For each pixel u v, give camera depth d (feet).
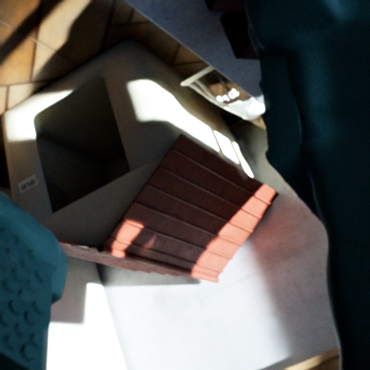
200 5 2.472
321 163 0.345
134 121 6.234
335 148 0.344
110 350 8.000
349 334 0.282
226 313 7.764
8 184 7.813
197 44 2.671
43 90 6.813
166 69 6.969
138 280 8.341
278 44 0.408
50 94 6.759
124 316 8.330
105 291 8.515
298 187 0.371
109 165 8.503
